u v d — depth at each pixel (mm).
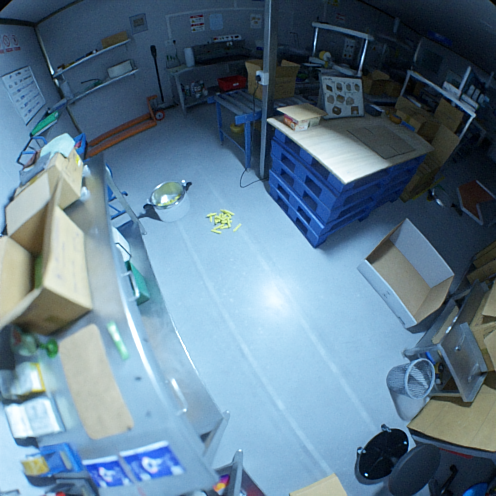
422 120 1256
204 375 1156
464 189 1890
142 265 1268
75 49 1109
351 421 990
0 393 272
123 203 1252
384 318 1293
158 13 1294
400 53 3064
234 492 479
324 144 1018
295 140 1033
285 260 1503
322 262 1495
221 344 1246
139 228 1402
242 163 1987
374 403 1030
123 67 1604
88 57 1227
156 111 2401
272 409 1060
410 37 2487
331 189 1060
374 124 1209
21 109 713
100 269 599
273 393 1107
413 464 480
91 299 551
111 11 917
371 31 2389
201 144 2171
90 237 658
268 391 1113
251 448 940
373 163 963
